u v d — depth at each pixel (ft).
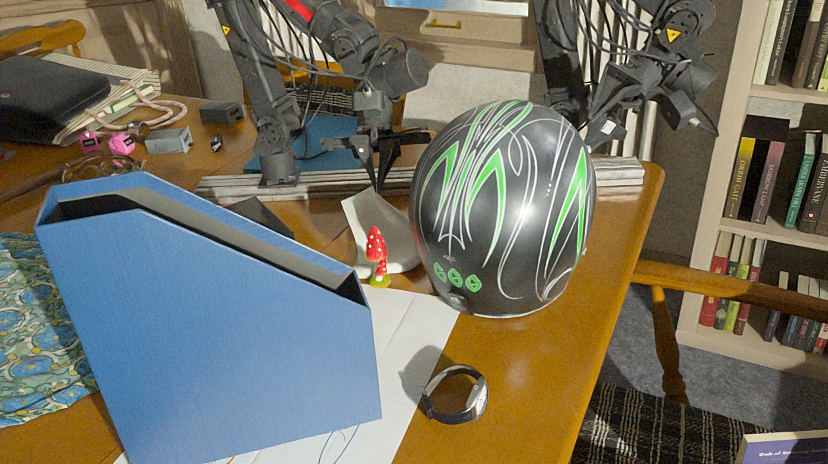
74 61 5.897
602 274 3.262
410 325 3.002
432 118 7.785
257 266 2.050
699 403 5.721
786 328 5.961
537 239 2.670
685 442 3.505
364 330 2.294
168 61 8.963
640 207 3.794
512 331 2.934
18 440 2.541
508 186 2.623
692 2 3.115
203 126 5.207
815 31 4.726
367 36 3.359
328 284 2.472
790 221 5.465
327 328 2.246
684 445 3.489
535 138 2.709
